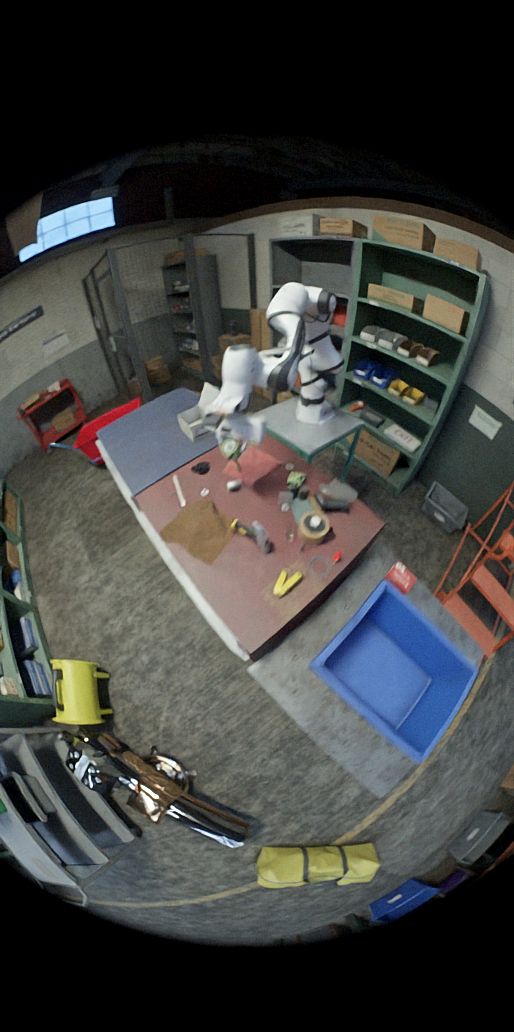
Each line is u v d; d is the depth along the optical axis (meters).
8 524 1.881
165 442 1.134
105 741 1.004
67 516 2.205
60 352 2.303
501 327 0.642
